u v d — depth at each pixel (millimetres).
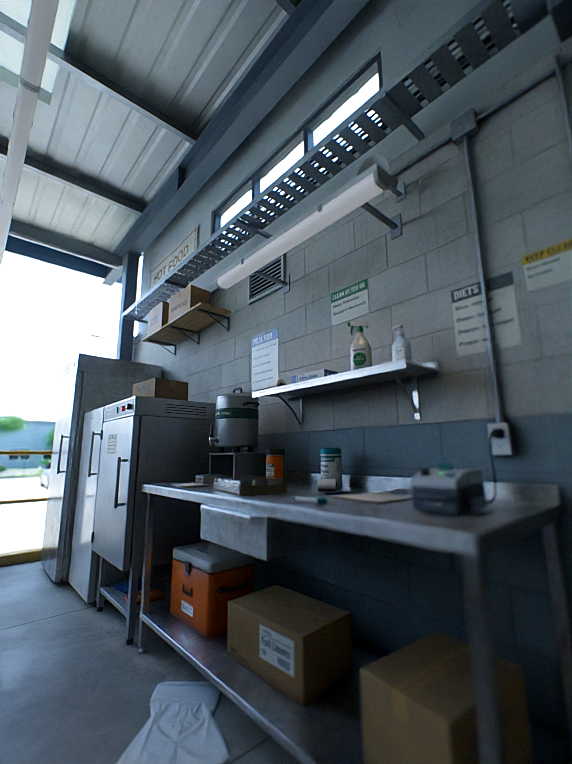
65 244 4438
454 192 1643
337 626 1447
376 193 1493
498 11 1369
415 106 1743
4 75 3063
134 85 3101
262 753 1321
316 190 2487
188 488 1854
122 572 2740
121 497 2260
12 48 2930
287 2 2414
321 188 2451
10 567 3537
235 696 1335
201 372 3254
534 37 1540
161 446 2363
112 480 2428
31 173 4061
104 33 2717
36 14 1617
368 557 1751
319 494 1542
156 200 4269
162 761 1281
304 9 2443
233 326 2937
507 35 1448
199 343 3348
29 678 1774
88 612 2514
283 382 2133
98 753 1326
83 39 2773
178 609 1966
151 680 1752
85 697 1632
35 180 4165
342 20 2244
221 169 3617
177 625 1882
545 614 1218
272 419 2423
